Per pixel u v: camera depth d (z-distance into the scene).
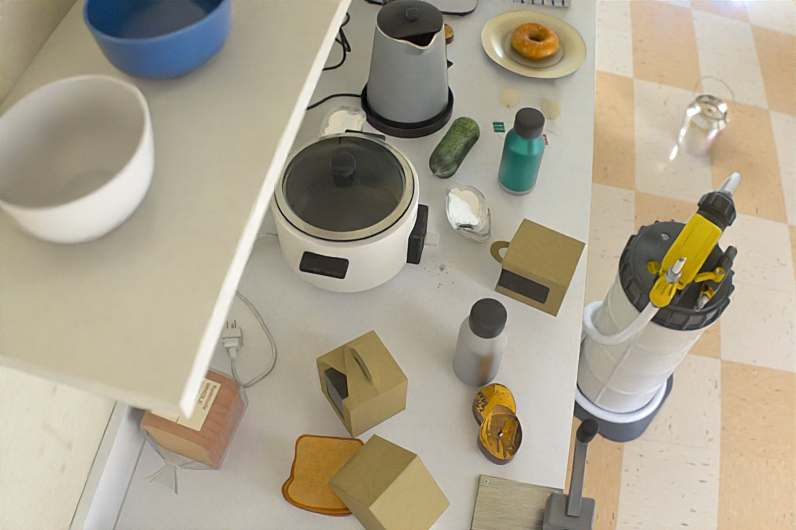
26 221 0.455
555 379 1.099
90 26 0.545
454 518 0.984
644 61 2.850
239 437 1.049
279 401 1.081
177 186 0.547
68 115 0.532
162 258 0.511
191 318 0.484
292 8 0.666
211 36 0.565
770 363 2.097
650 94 2.740
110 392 0.465
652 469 1.927
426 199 1.287
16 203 0.503
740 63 2.872
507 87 1.438
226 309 0.512
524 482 1.005
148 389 0.456
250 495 1.002
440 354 1.124
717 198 1.532
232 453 1.036
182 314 0.486
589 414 1.998
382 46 1.239
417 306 1.170
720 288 1.525
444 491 1.006
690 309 1.497
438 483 1.012
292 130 0.596
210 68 0.620
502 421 1.037
